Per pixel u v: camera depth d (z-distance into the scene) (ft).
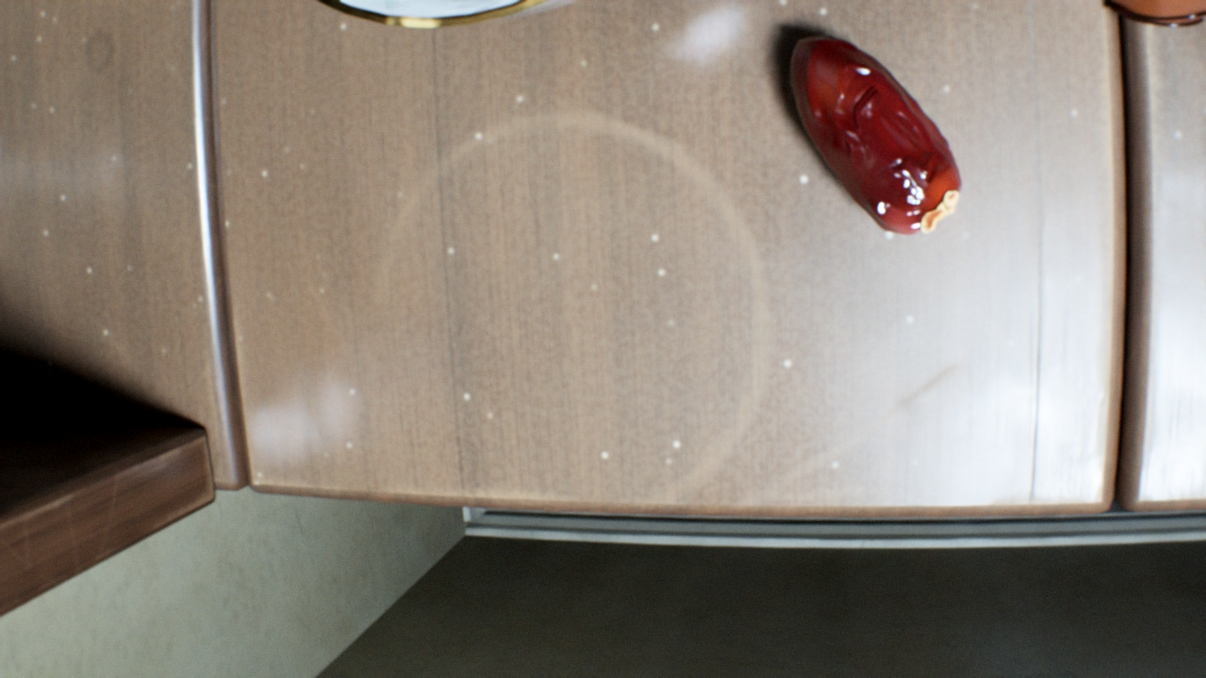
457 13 0.416
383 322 0.666
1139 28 0.520
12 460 0.615
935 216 0.518
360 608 2.230
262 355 0.694
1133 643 1.891
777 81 0.578
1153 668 1.769
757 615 2.261
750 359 0.612
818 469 0.613
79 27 0.688
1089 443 0.569
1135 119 0.534
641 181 0.608
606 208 0.616
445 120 0.631
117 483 0.602
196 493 0.693
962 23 0.546
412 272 0.654
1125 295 0.567
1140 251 0.545
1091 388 0.564
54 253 0.729
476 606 2.386
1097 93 0.533
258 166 0.669
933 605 2.226
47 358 0.749
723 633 2.176
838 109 0.512
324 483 0.700
